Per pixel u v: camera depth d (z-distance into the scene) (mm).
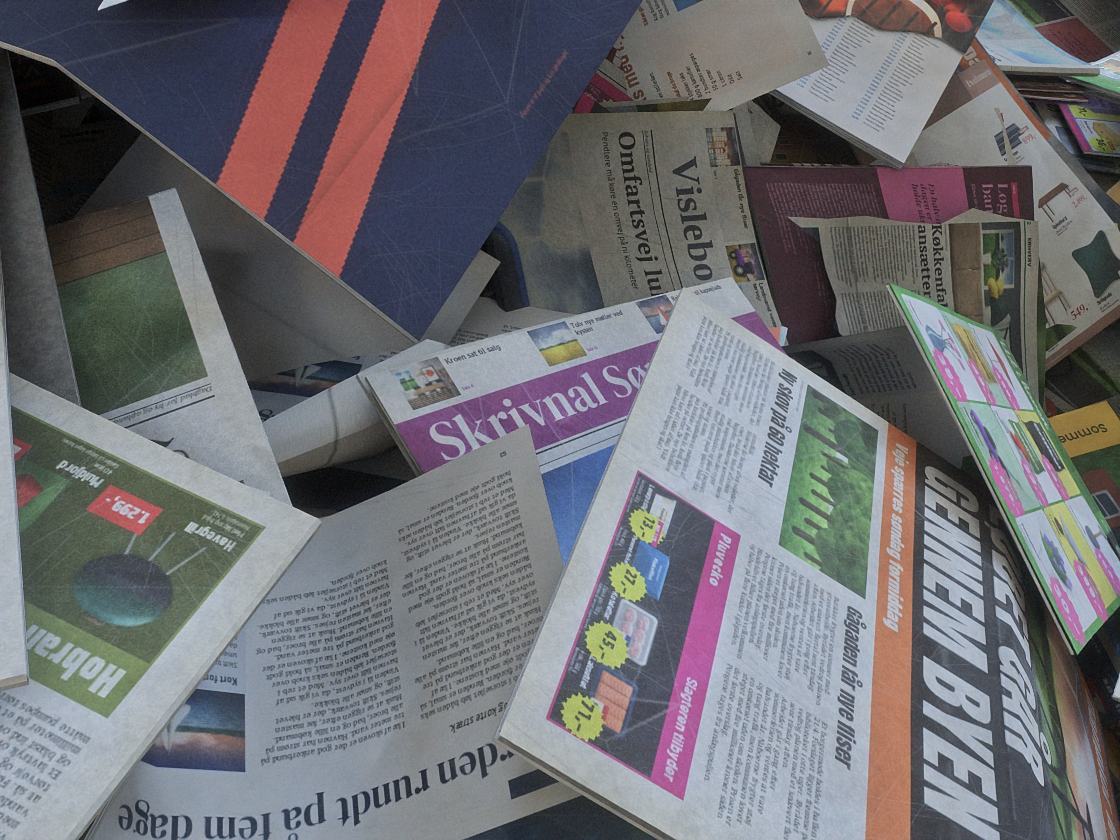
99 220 416
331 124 408
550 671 306
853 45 765
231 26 390
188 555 294
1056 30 1129
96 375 364
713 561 376
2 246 367
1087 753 503
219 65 386
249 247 530
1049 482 603
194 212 528
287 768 345
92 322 380
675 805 296
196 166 378
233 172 385
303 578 395
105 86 363
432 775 332
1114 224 855
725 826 300
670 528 376
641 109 638
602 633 326
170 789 322
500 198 449
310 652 374
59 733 251
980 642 423
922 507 470
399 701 353
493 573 364
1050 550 512
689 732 317
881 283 696
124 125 607
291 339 526
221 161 383
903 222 708
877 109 744
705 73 657
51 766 246
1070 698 506
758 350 489
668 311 562
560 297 583
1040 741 419
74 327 378
